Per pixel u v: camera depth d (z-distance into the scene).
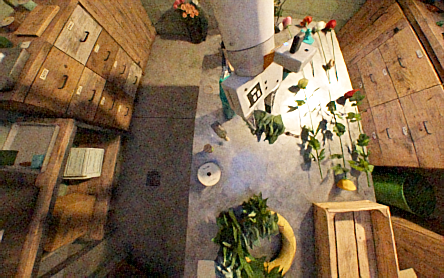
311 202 0.451
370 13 1.156
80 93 0.820
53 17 0.658
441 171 0.941
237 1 0.101
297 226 0.429
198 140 0.498
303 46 0.119
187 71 1.615
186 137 1.401
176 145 1.376
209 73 0.575
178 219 1.192
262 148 0.497
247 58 0.148
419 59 0.824
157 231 1.156
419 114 0.827
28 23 0.622
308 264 0.397
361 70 1.279
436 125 0.741
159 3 1.368
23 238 0.556
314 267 0.394
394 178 1.035
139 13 1.330
